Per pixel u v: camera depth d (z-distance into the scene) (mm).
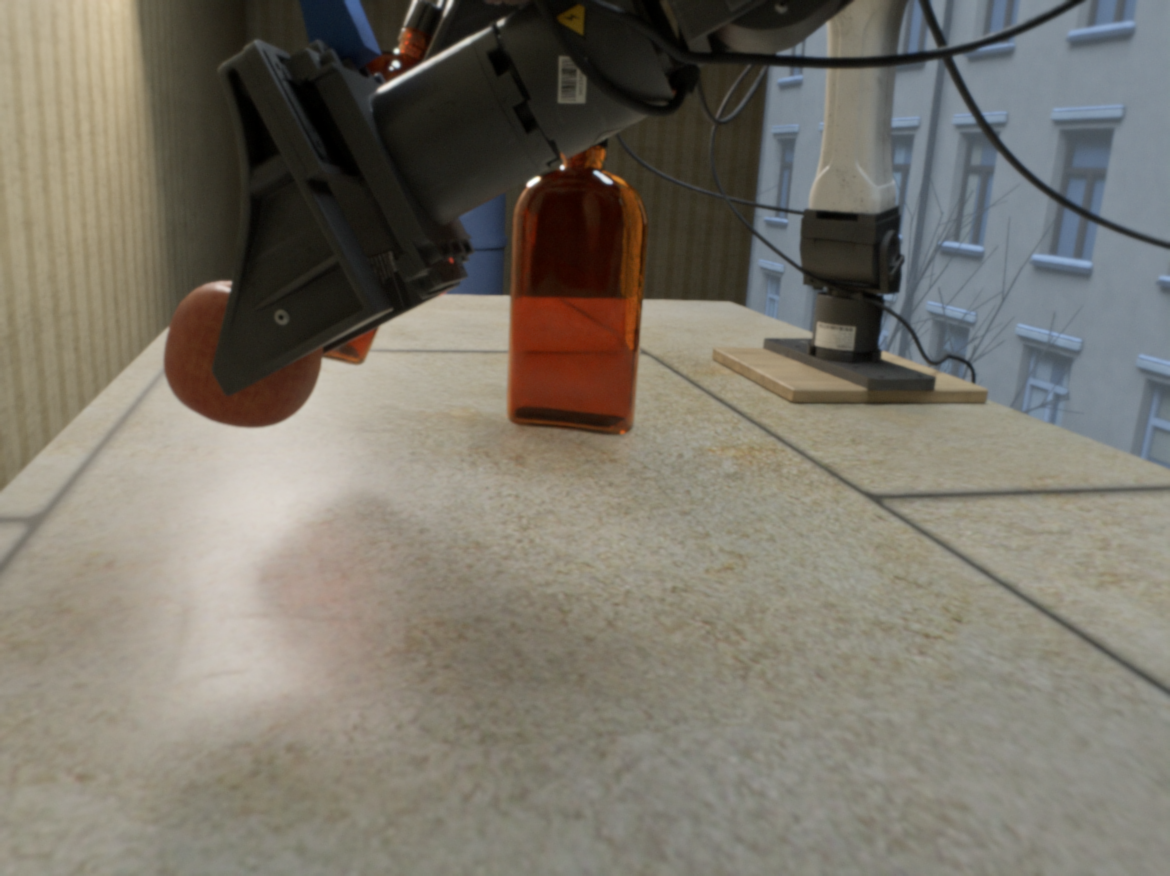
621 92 346
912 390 838
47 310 1012
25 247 940
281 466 576
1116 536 536
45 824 260
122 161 1372
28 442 946
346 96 345
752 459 646
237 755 297
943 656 386
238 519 489
